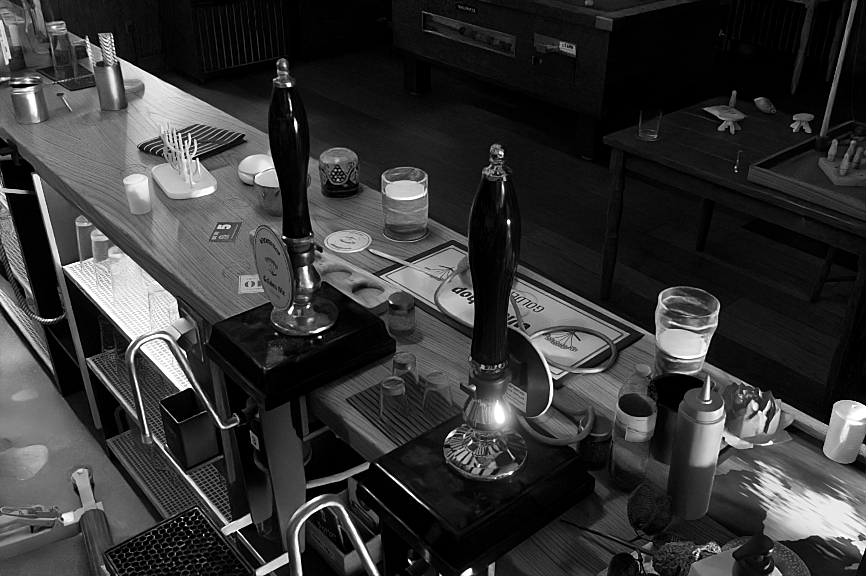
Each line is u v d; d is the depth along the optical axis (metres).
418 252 1.639
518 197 4.444
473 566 0.950
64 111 2.361
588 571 0.968
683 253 3.910
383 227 1.732
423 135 5.242
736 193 2.884
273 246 1.212
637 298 3.560
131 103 2.422
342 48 6.900
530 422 1.105
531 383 1.003
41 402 2.937
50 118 2.310
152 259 1.627
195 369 1.645
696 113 3.431
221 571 1.336
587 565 0.975
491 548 0.967
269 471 1.323
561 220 4.207
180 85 6.131
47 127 2.248
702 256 3.886
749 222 4.187
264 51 6.306
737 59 6.798
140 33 6.185
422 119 5.499
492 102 5.807
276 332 1.287
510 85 5.096
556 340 1.373
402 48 5.784
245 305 1.468
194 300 1.519
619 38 4.487
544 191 4.512
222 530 1.464
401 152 4.993
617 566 0.919
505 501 0.982
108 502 2.524
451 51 5.409
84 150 2.102
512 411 1.051
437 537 0.960
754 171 2.799
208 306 1.474
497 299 0.915
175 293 1.594
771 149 3.088
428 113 5.602
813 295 3.506
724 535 1.015
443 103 5.784
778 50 6.627
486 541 0.964
